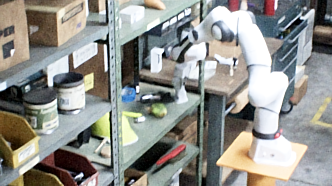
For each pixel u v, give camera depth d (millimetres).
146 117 3336
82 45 2405
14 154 2159
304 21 4851
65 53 2315
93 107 2647
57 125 2459
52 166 2626
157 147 3703
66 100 2558
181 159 3570
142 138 3123
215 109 3649
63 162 2786
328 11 6983
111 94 2665
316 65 6282
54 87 2564
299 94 5420
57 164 2810
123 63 3622
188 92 3739
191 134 4156
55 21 2279
